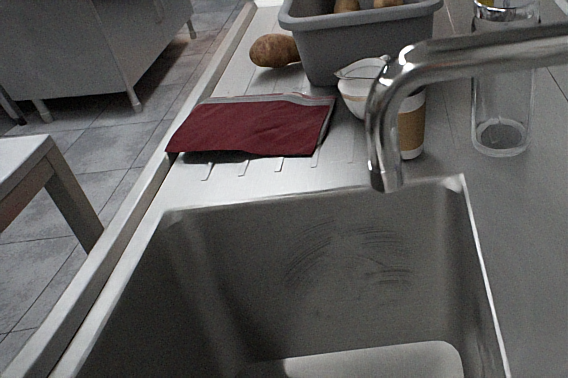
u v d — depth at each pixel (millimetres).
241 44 1079
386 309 769
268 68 966
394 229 683
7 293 1904
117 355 528
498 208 580
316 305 756
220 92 904
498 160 653
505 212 574
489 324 486
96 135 2789
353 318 776
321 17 787
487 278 501
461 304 734
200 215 654
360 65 781
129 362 547
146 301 588
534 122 715
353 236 686
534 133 693
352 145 718
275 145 731
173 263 655
